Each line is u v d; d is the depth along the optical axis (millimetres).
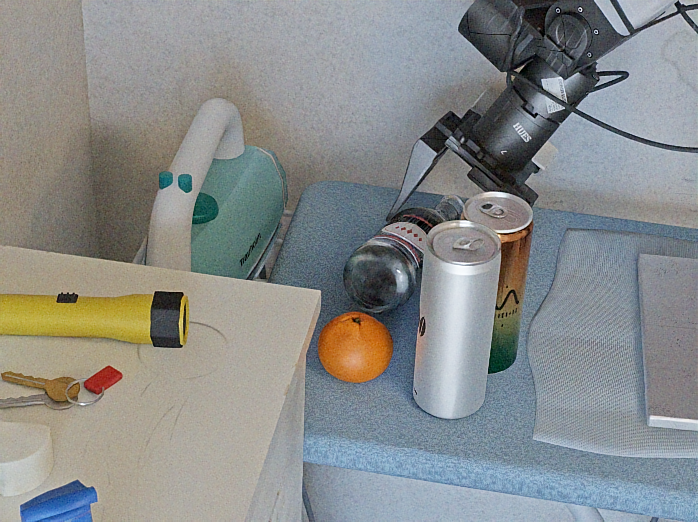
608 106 1498
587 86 1315
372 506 1864
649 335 1303
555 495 1189
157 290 1120
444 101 1528
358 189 1488
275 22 1512
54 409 1012
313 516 1779
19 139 1417
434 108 1535
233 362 1059
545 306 1349
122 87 1587
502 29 1322
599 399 1253
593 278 1385
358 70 1526
